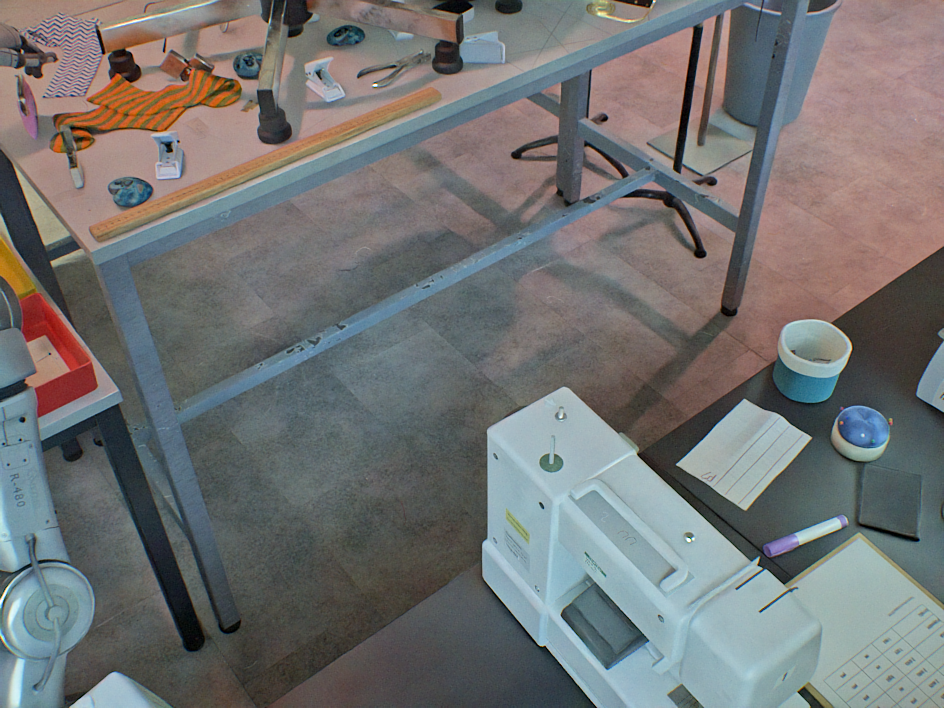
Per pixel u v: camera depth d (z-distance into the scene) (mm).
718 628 916
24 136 1582
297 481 2357
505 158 3329
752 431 1461
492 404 2528
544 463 1058
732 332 2710
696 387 2563
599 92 3633
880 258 2931
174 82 1700
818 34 3207
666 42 3901
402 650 1220
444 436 2453
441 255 2962
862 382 1538
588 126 2884
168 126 1594
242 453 2420
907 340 1604
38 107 1645
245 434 2464
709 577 958
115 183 1446
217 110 1632
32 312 1629
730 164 3290
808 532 1319
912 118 3483
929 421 1479
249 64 1695
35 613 949
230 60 1753
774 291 2830
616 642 1098
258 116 1543
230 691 1979
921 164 3279
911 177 3226
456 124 1691
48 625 955
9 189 1937
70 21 1822
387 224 3074
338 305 2806
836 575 1285
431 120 1636
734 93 3420
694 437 1461
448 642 1228
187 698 1969
